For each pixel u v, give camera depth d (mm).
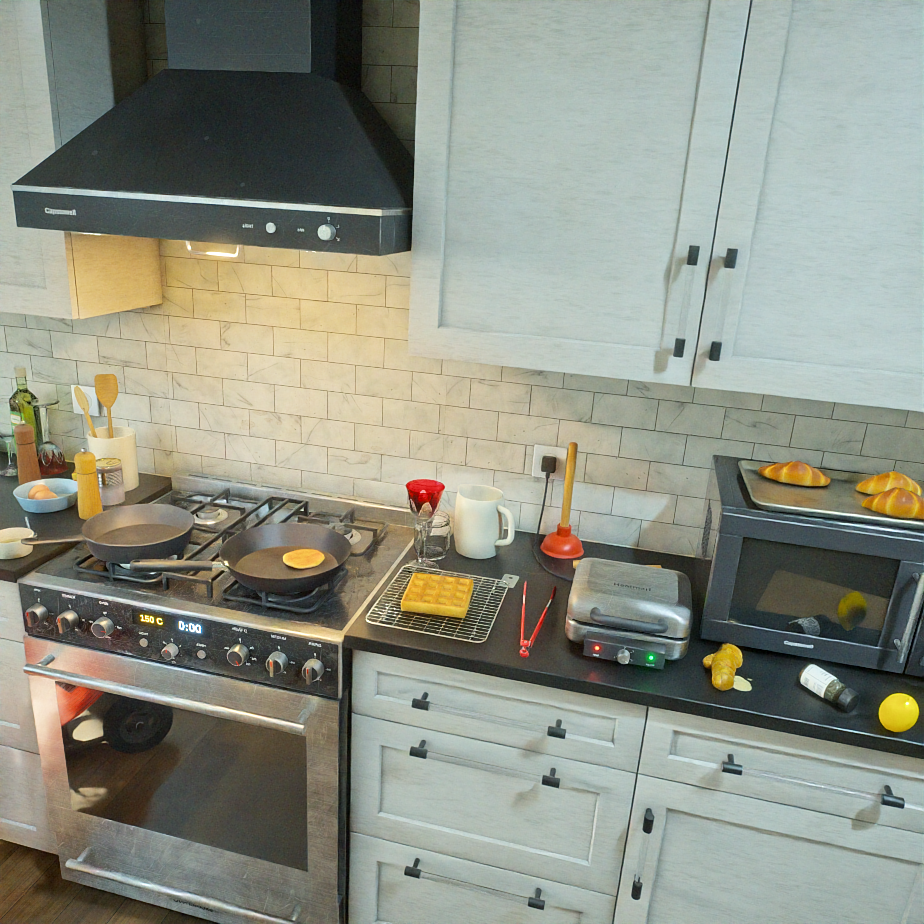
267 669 1598
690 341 1476
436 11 1406
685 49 1337
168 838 1817
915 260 1351
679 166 1395
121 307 1945
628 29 1348
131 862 1889
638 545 1990
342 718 1639
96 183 1522
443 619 1606
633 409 1886
